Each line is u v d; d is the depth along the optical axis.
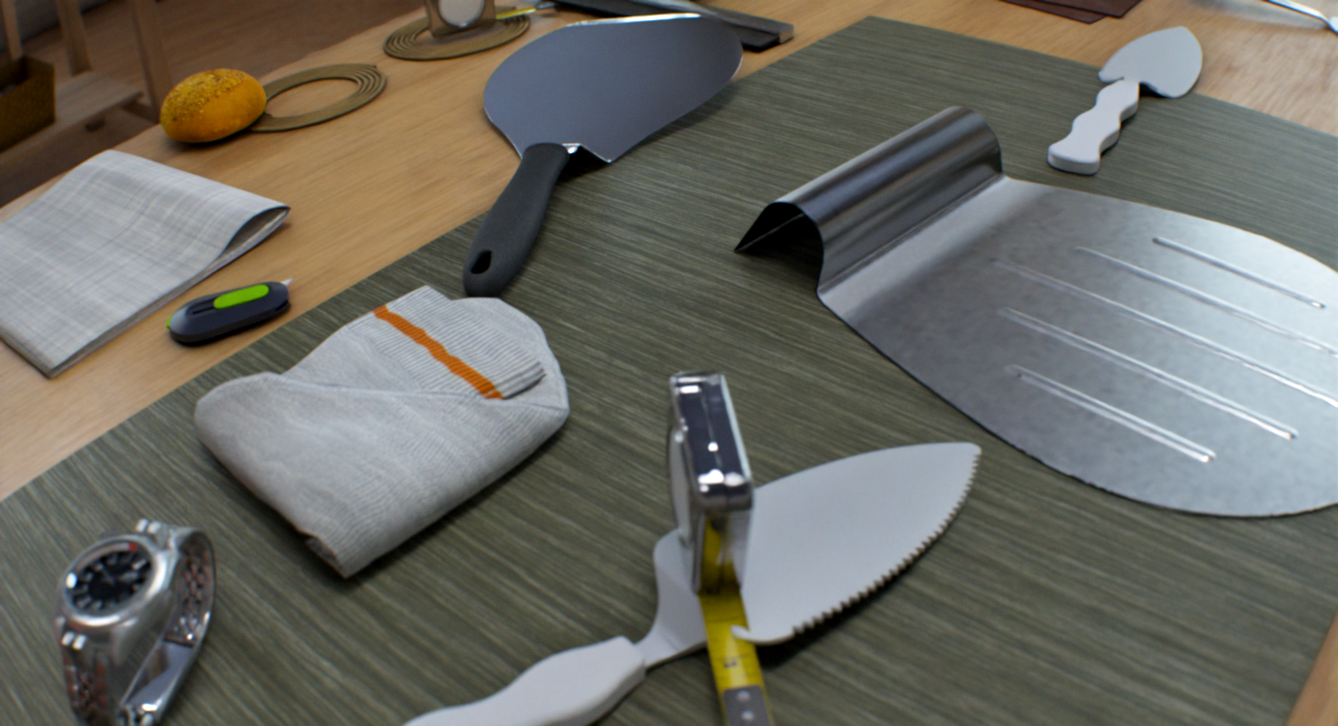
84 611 0.305
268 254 0.584
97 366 0.509
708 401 0.334
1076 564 0.360
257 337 0.517
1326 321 0.456
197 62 3.732
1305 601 0.332
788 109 0.674
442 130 0.697
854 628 0.348
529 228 0.541
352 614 0.367
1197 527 0.367
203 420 0.425
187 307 0.525
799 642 0.345
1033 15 0.800
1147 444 0.403
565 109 0.681
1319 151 0.596
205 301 0.529
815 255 0.532
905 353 0.462
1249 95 0.668
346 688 0.341
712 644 0.331
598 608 0.363
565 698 0.320
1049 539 0.371
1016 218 0.546
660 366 0.469
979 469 0.403
